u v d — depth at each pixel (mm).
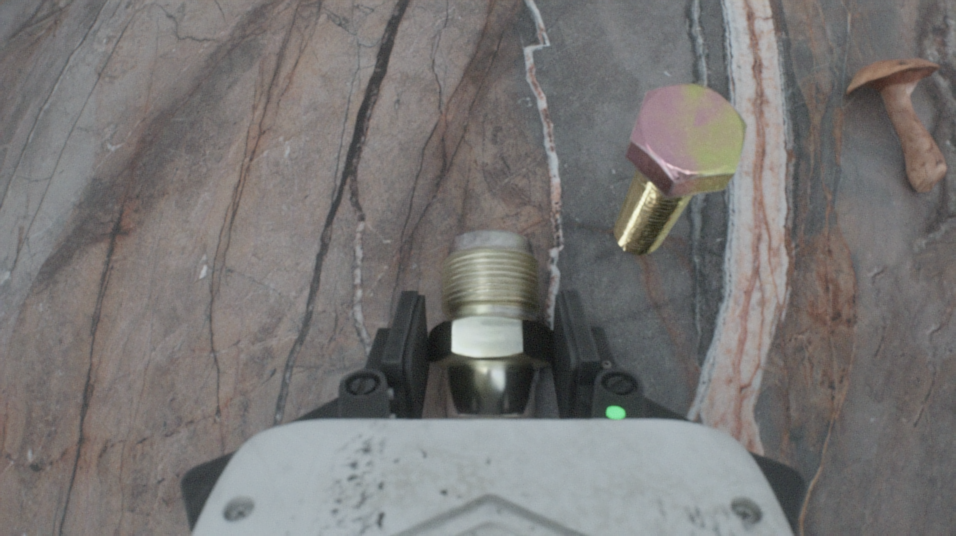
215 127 235
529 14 236
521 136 215
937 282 177
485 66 229
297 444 91
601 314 188
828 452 163
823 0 224
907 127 183
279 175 222
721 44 221
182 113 240
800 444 166
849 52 214
